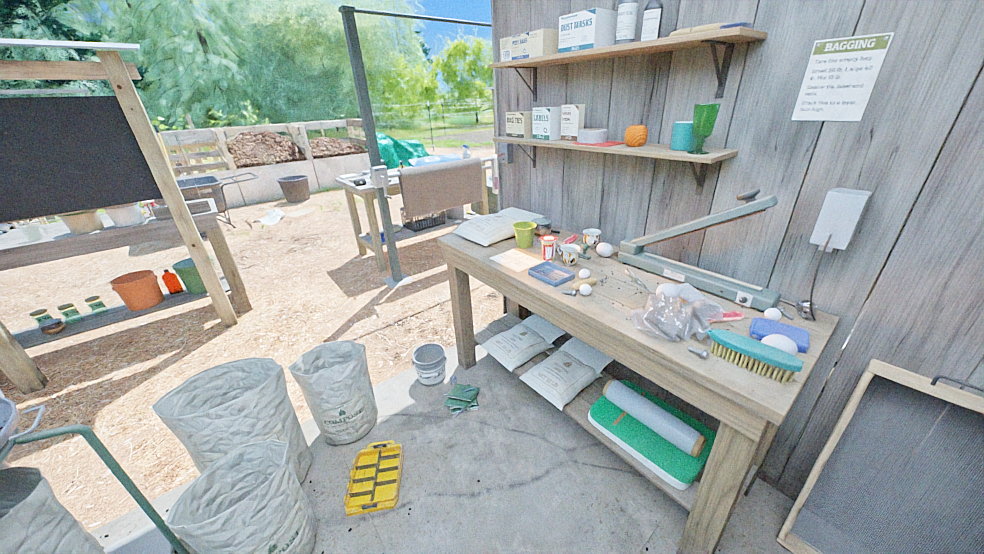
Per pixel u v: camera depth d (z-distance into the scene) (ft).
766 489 4.889
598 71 4.956
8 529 2.770
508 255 5.360
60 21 40.276
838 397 3.940
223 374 4.790
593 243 5.317
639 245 4.722
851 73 3.114
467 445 5.672
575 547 4.344
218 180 15.474
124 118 6.937
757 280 4.210
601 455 5.434
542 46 4.780
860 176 3.276
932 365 3.291
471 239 5.809
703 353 3.125
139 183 7.353
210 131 20.685
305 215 17.644
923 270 3.151
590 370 5.886
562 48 4.639
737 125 3.891
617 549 4.309
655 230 5.026
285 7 45.160
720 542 4.337
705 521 3.596
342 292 10.409
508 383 6.867
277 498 3.757
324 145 22.445
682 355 3.218
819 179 3.503
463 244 5.852
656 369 3.408
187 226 7.839
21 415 6.571
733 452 3.115
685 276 4.289
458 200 11.301
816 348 3.241
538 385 5.714
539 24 5.470
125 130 6.995
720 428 3.141
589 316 3.847
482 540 4.448
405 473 5.283
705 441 4.462
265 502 3.636
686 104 4.219
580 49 4.442
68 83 40.586
